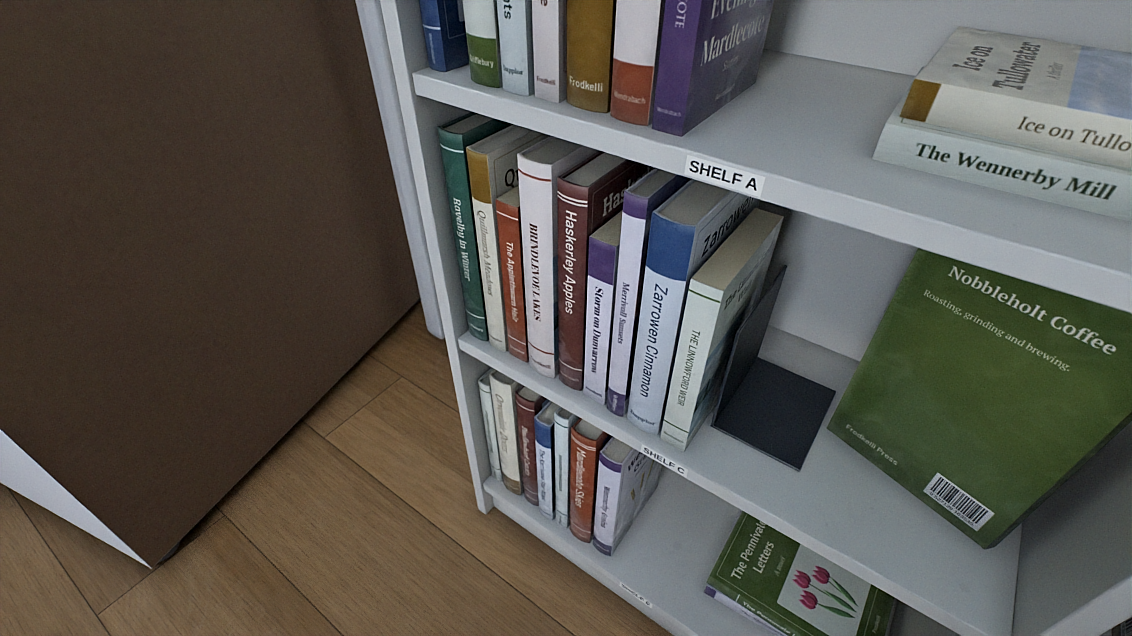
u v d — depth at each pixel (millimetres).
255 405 916
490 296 580
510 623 781
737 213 462
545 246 487
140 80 632
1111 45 376
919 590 431
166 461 790
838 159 331
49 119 564
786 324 652
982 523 449
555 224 474
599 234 454
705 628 695
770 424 549
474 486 865
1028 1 388
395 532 882
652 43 335
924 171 320
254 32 744
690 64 326
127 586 817
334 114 910
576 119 378
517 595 810
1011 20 398
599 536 742
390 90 867
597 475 675
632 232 417
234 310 830
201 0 671
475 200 510
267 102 790
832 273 583
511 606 798
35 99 550
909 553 454
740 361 529
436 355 1183
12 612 790
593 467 653
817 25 471
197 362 795
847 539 463
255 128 783
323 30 847
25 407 611
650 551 769
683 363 462
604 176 442
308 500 924
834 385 592
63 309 621
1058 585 379
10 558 848
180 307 749
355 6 892
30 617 785
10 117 536
